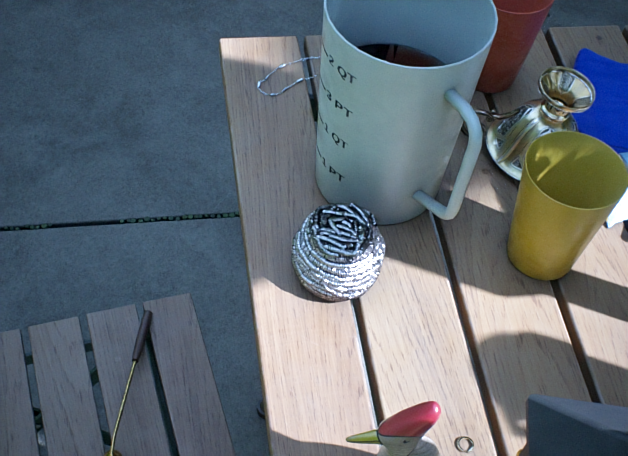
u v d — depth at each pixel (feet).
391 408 2.549
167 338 3.705
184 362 3.648
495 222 2.963
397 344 2.670
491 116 3.069
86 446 3.413
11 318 5.400
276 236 2.862
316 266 2.664
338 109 2.617
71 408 3.496
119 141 6.262
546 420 1.777
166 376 3.606
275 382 2.567
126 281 5.612
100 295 5.540
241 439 5.074
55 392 3.529
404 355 2.651
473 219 2.963
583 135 2.691
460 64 2.413
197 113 6.469
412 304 2.755
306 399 2.545
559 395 2.615
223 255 5.781
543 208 2.581
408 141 2.605
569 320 2.788
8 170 6.040
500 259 2.879
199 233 5.866
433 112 2.530
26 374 3.565
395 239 2.892
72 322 3.713
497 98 3.296
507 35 3.064
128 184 6.051
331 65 2.543
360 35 2.861
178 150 6.257
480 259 2.872
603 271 2.883
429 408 2.104
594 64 3.361
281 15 7.141
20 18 6.889
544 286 2.832
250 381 5.285
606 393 2.631
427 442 2.243
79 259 5.678
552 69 2.967
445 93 2.481
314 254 2.643
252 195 2.949
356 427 2.508
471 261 2.865
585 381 2.707
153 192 6.029
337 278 2.647
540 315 2.768
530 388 2.620
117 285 5.591
